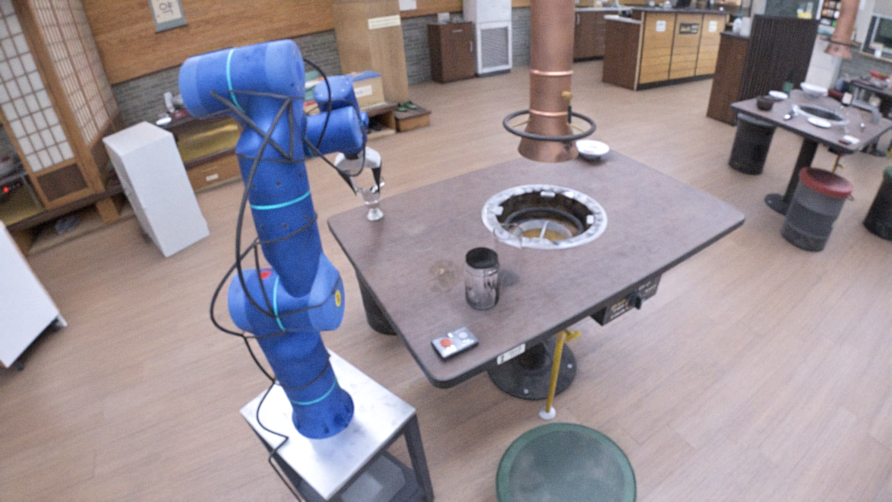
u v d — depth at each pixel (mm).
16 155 2691
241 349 1925
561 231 1444
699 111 4446
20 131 2415
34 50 2220
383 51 4166
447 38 5314
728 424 1426
